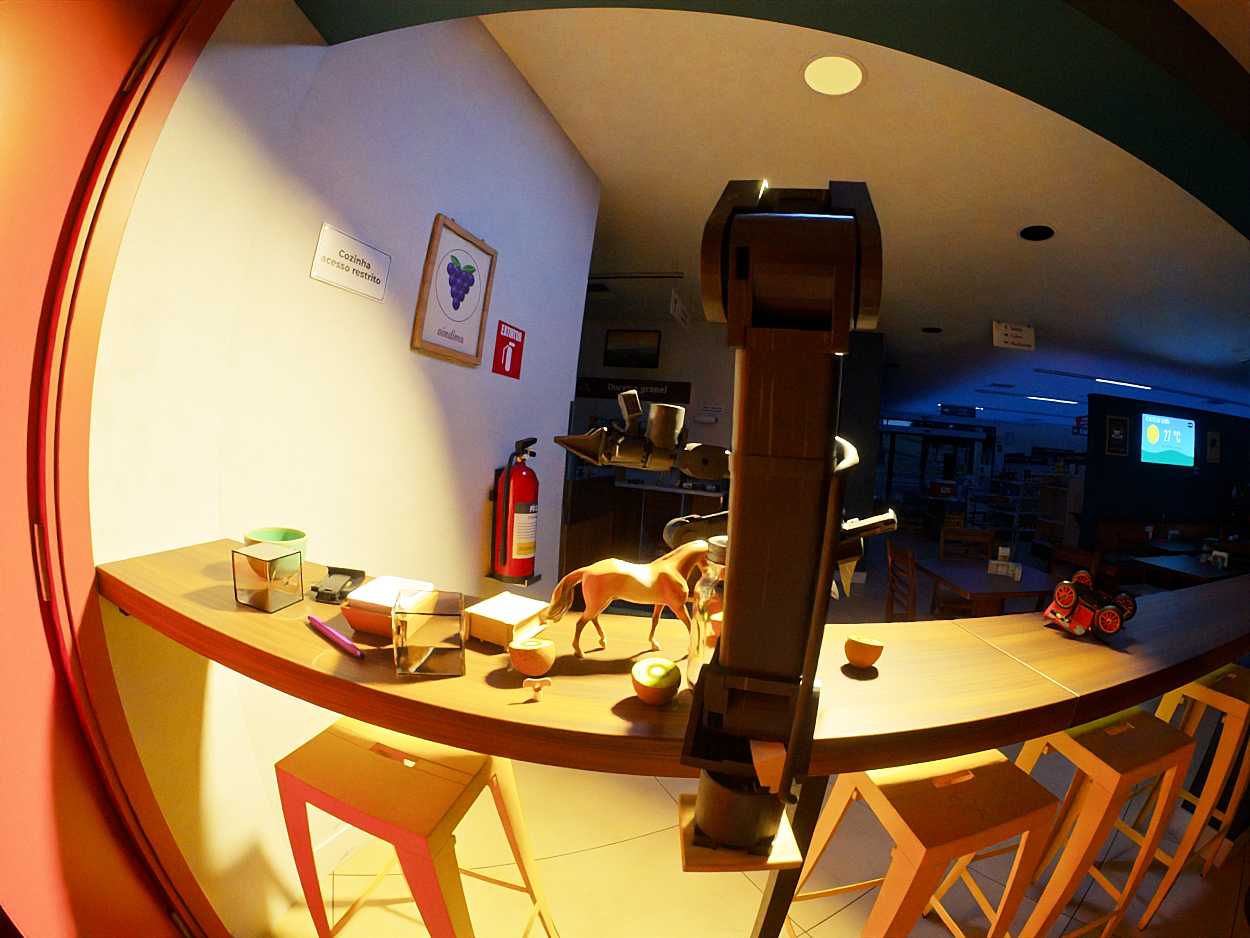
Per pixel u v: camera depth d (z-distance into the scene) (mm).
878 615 3781
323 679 382
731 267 215
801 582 241
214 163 529
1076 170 1540
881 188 2177
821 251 202
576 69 1508
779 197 279
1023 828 487
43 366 277
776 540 240
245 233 668
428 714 387
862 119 1659
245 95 536
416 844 435
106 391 396
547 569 2240
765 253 209
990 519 8365
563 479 2368
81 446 343
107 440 404
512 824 690
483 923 772
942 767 668
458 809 529
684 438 842
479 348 1565
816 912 909
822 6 682
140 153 348
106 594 362
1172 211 1481
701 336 5356
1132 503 3763
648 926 862
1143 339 3325
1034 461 8170
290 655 392
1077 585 661
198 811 441
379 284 1092
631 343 5511
